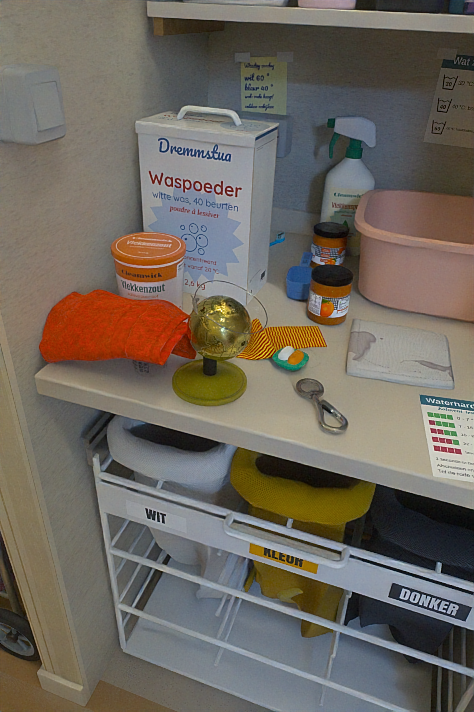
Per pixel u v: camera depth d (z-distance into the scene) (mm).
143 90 870
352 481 807
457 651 1155
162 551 1319
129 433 872
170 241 818
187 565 1373
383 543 837
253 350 769
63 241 752
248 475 805
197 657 1181
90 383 705
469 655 1058
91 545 1041
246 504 1114
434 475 586
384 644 872
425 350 784
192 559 1198
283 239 1149
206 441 1335
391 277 870
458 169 1033
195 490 903
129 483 877
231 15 758
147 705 1189
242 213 818
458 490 581
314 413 669
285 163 1136
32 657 1228
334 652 948
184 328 694
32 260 698
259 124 816
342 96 1035
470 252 792
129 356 654
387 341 797
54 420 826
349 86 1022
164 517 885
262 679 1148
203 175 811
